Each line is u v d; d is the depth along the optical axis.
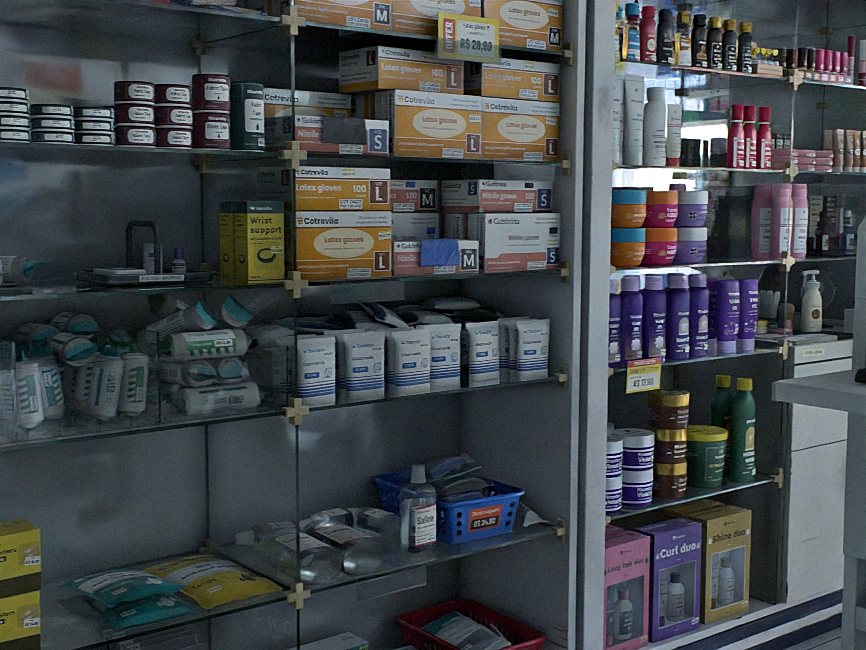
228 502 2.069
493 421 2.315
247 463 2.086
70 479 1.881
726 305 2.457
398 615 2.306
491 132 2.005
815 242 2.875
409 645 2.215
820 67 2.602
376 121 1.848
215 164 1.972
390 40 1.933
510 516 2.133
